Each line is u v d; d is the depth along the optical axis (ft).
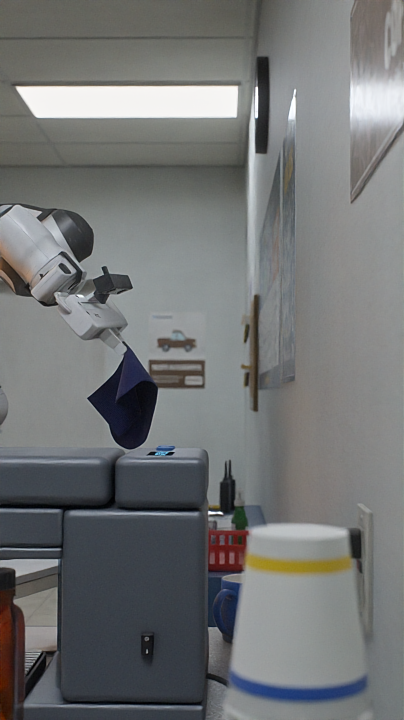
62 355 22.938
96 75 16.081
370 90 3.128
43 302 5.419
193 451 3.960
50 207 22.539
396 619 2.652
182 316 22.371
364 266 3.290
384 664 2.846
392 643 2.713
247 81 16.308
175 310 22.387
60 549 3.612
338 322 4.034
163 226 22.459
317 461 4.913
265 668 1.779
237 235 22.409
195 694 3.576
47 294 5.195
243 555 8.430
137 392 5.375
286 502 7.328
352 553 3.139
